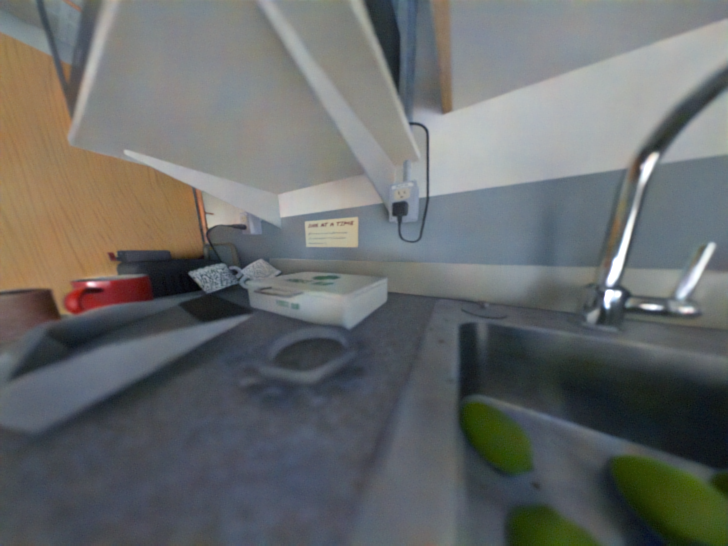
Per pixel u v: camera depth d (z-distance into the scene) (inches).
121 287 11.39
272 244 26.75
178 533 2.88
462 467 7.69
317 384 5.73
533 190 12.25
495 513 6.38
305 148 13.10
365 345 8.41
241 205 20.21
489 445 7.30
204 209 32.01
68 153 22.35
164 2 5.31
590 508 6.47
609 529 5.99
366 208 18.41
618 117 10.06
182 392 5.74
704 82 5.93
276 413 4.97
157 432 4.49
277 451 4.04
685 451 7.82
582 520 6.19
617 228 8.84
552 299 12.58
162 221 29.91
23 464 3.84
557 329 9.67
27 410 4.32
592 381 8.99
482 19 8.05
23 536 2.87
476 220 14.11
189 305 10.40
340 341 8.60
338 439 4.28
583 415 9.26
